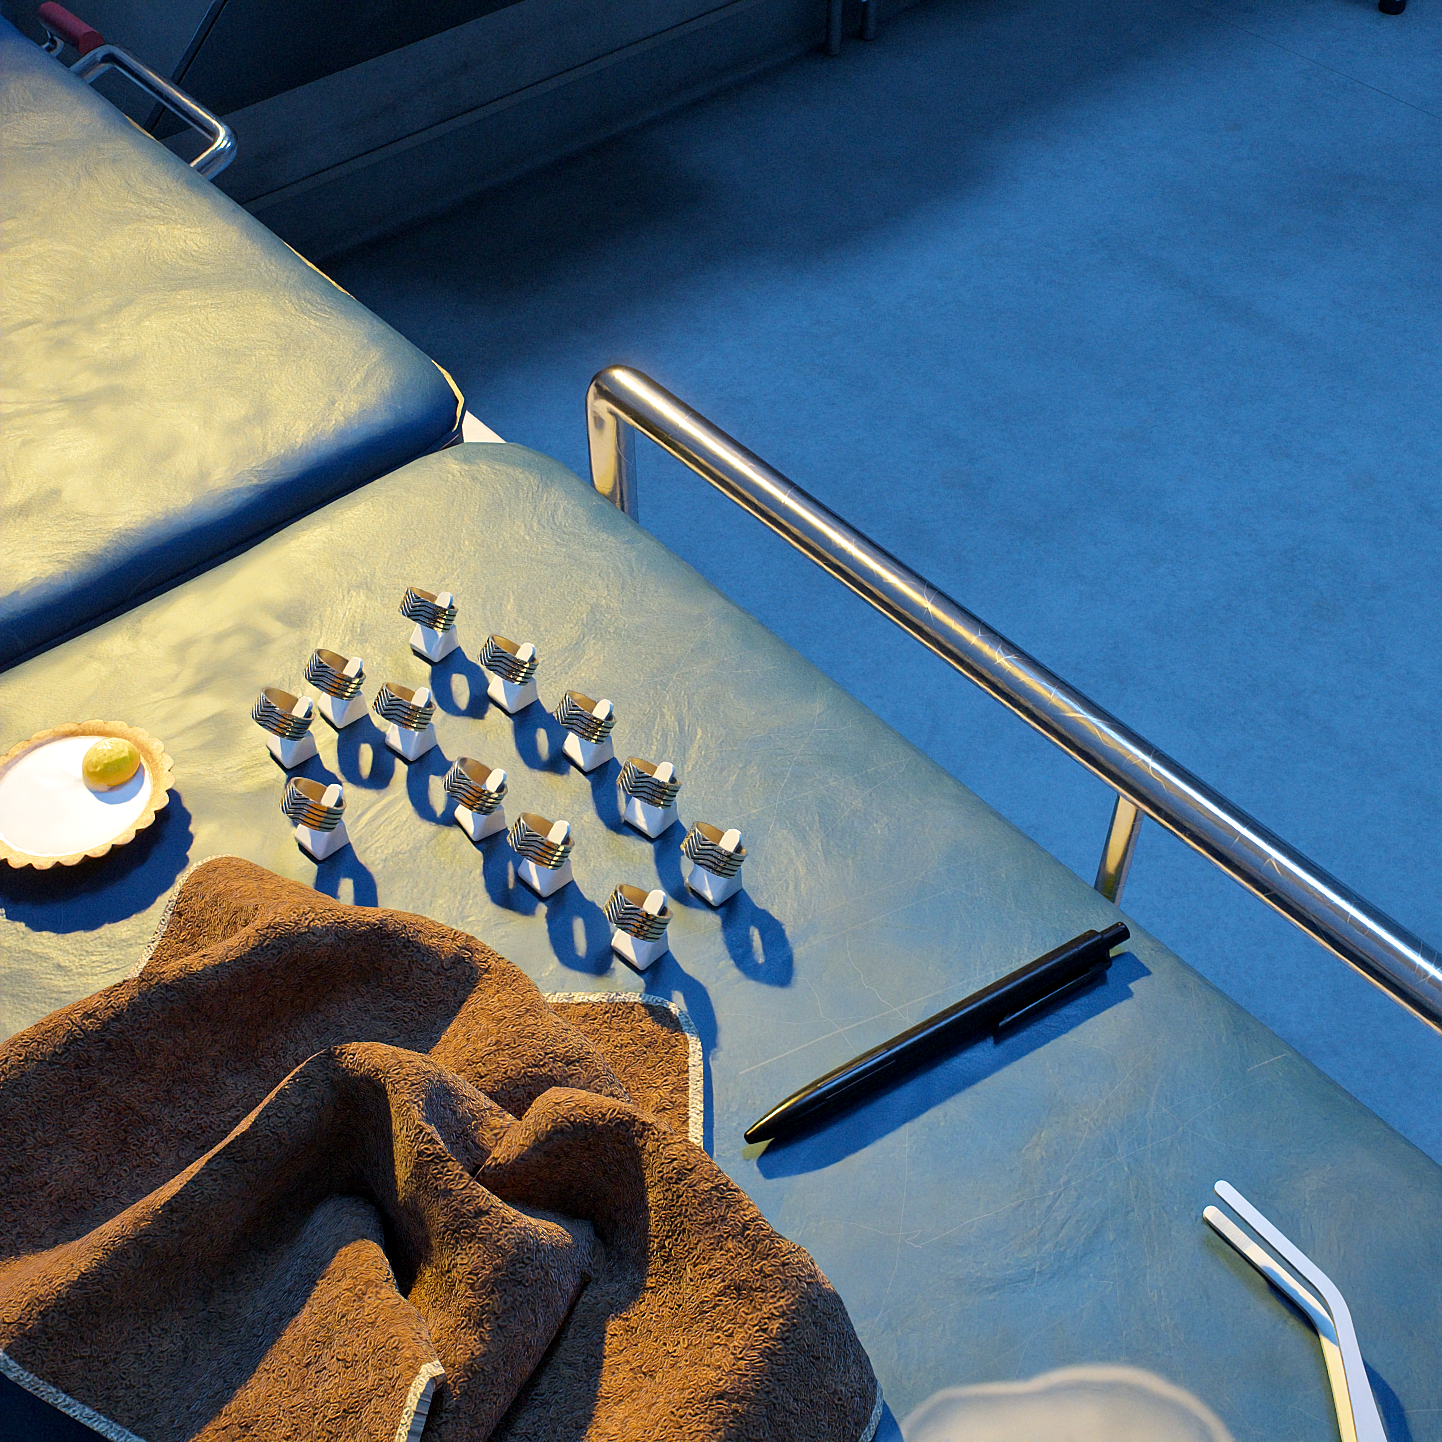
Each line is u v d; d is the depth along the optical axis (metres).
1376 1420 0.460
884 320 2.129
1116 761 0.640
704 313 2.139
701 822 0.583
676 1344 0.458
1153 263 2.208
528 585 0.691
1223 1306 0.495
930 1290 0.498
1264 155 2.378
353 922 0.530
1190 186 2.326
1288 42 2.586
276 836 0.608
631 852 0.603
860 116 2.449
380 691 0.617
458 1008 0.536
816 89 2.499
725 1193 0.461
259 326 0.806
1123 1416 0.475
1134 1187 0.519
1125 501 1.907
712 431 0.761
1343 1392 0.476
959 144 2.399
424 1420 0.431
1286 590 1.813
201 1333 0.484
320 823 0.585
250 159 2.077
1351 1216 0.513
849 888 0.593
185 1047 0.520
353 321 0.810
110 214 0.869
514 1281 0.456
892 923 0.583
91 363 0.788
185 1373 0.478
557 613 0.681
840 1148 0.528
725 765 0.629
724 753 0.633
